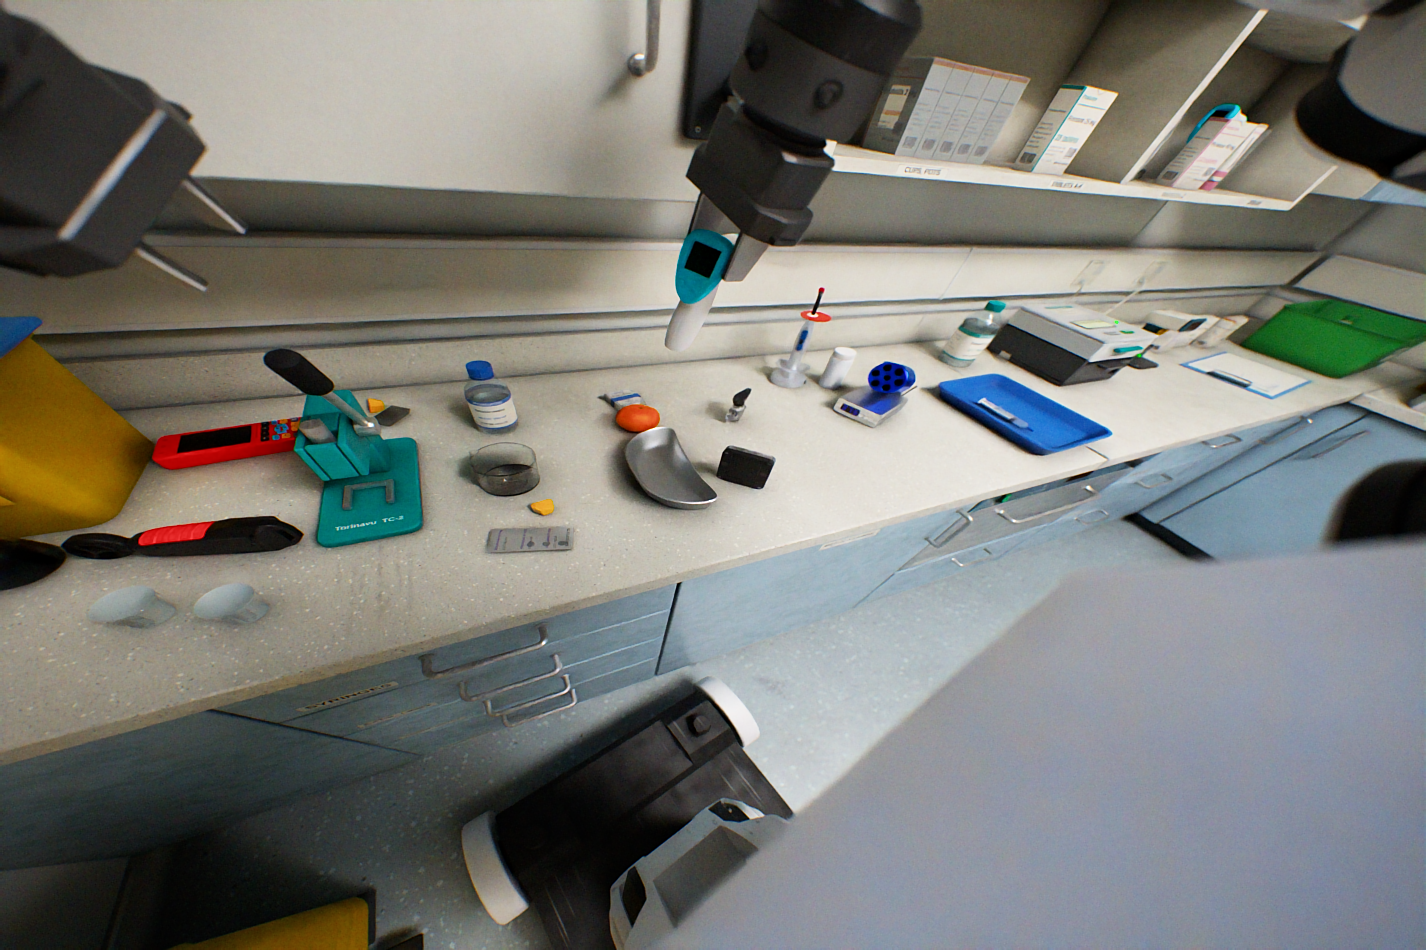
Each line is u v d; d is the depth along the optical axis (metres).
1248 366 1.382
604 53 0.352
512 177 0.397
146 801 0.610
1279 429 1.454
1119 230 1.170
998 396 1.033
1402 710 0.051
